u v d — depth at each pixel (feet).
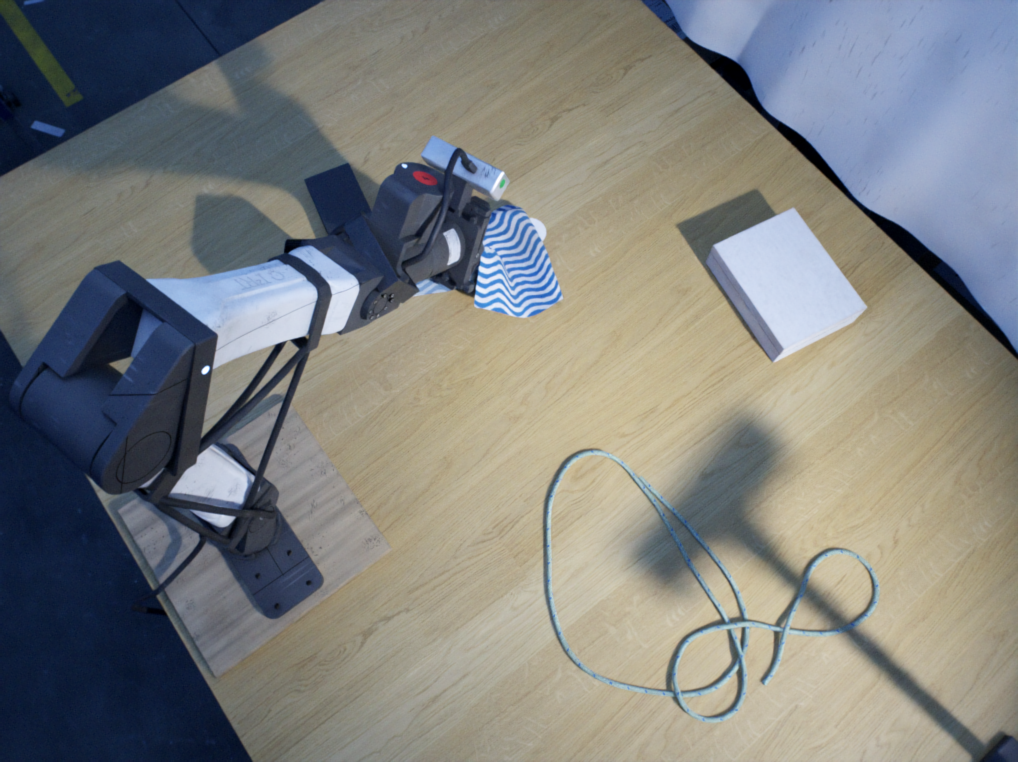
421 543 2.923
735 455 3.052
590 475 3.019
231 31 7.353
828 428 3.094
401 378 3.150
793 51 3.289
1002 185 2.871
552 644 2.804
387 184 2.287
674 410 3.114
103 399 1.670
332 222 3.313
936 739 2.708
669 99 3.641
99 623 5.509
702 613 2.846
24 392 1.681
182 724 5.289
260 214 3.407
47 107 7.033
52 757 5.212
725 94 3.654
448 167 2.379
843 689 2.761
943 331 3.244
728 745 2.695
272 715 2.714
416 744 2.687
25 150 6.872
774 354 3.143
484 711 2.725
